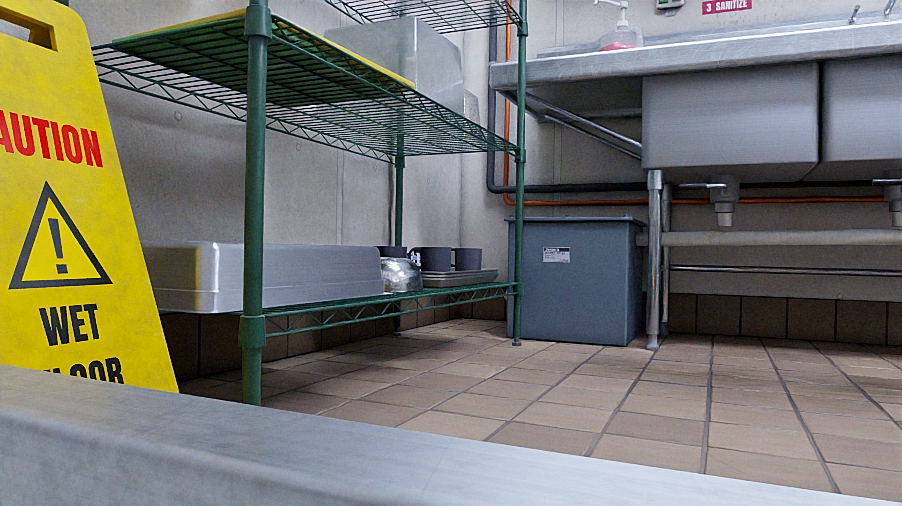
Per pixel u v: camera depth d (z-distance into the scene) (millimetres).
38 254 678
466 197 2685
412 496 86
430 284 1538
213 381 1318
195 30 897
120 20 1155
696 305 2287
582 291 1975
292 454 102
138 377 765
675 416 1101
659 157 1838
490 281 1888
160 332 817
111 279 764
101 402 133
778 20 2181
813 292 2135
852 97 1631
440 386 1318
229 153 1424
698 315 2284
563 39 2508
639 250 2184
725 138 1762
